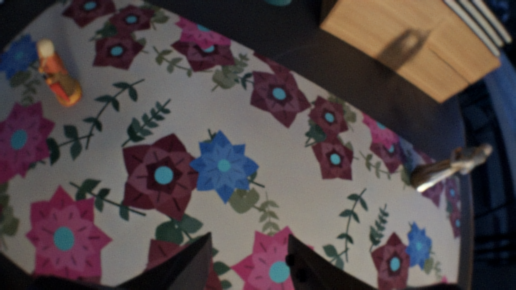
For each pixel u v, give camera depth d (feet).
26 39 0.551
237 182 0.666
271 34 0.967
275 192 0.695
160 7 0.816
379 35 1.072
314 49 1.030
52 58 0.416
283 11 1.072
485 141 8.434
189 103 0.705
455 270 0.849
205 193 0.620
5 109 0.458
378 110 1.031
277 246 0.632
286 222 0.670
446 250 0.871
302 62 0.963
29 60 0.537
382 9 0.938
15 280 0.328
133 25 0.738
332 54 1.066
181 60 0.754
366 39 1.116
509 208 7.515
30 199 0.424
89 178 0.515
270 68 0.881
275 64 0.899
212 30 0.859
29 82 0.518
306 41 1.034
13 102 0.477
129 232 0.508
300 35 1.037
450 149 1.185
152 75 0.694
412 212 0.871
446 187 1.031
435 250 0.844
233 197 0.644
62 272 0.397
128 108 0.626
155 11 0.798
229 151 0.693
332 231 0.710
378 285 0.687
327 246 0.684
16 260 0.349
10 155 0.431
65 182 0.483
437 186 1.002
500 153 8.980
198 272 0.286
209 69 0.780
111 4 0.737
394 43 1.085
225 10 0.932
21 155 0.448
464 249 0.928
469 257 0.926
